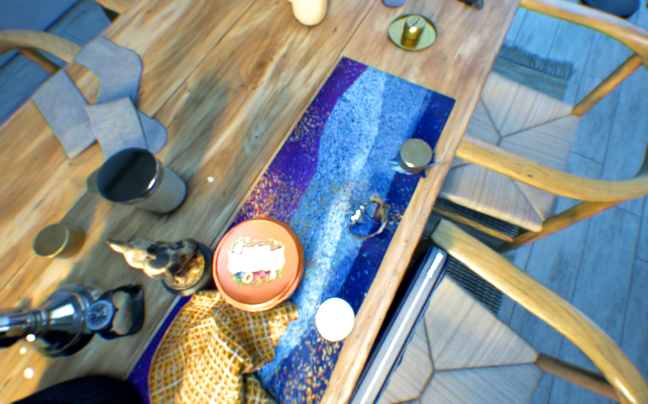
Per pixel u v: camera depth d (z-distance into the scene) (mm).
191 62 559
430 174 457
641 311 1055
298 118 504
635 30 626
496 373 630
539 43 1529
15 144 504
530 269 1120
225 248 313
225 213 445
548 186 509
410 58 544
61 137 503
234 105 519
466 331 657
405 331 395
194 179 468
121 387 350
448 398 625
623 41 640
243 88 532
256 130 498
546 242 1155
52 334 347
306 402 353
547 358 594
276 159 475
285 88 529
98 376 365
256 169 471
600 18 645
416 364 650
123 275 417
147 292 407
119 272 418
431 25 571
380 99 511
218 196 456
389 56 547
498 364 638
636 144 1297
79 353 376
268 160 479
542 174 515
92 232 442
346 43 563
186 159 482
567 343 1026
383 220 410
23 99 1510
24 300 409
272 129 498
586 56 1487
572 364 529
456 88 515
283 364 368
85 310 373
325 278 404
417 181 452
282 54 559
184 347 366
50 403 301
